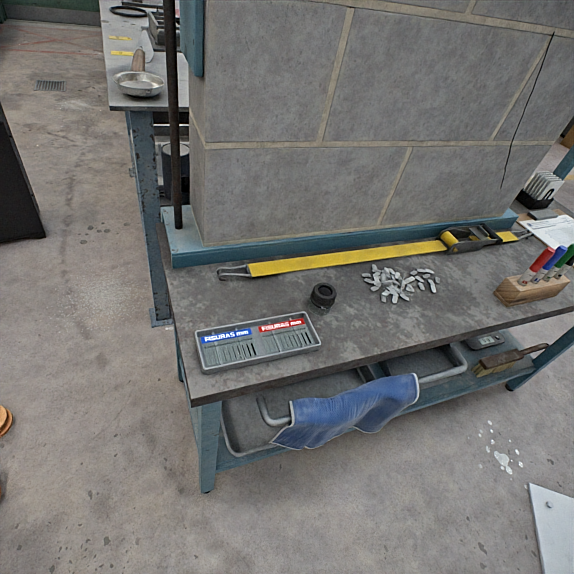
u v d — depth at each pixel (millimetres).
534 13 578
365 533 988
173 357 1273
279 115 562
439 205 848
